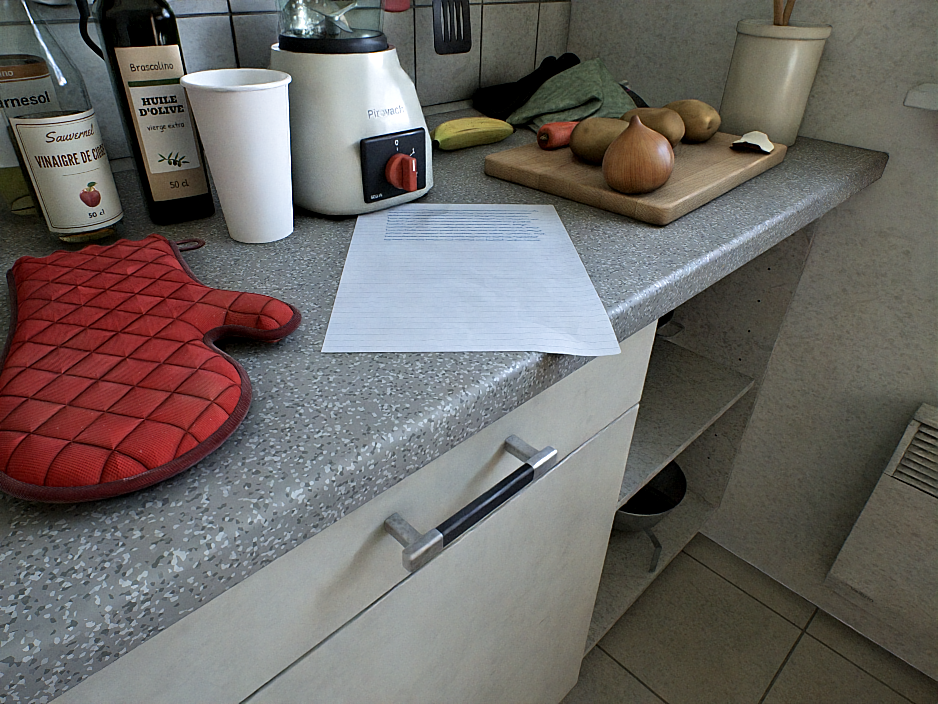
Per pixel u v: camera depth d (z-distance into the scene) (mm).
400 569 486
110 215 549
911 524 998
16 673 240
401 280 513
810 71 857
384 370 403
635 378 668
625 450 737
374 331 443
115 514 296
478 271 530
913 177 897
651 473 954
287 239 581
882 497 1016
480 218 638
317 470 325
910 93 792
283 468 325
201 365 355
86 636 256
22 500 302
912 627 1065
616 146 626
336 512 338
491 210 658
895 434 1046
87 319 395
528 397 437
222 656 380
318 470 325
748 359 1171
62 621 250
